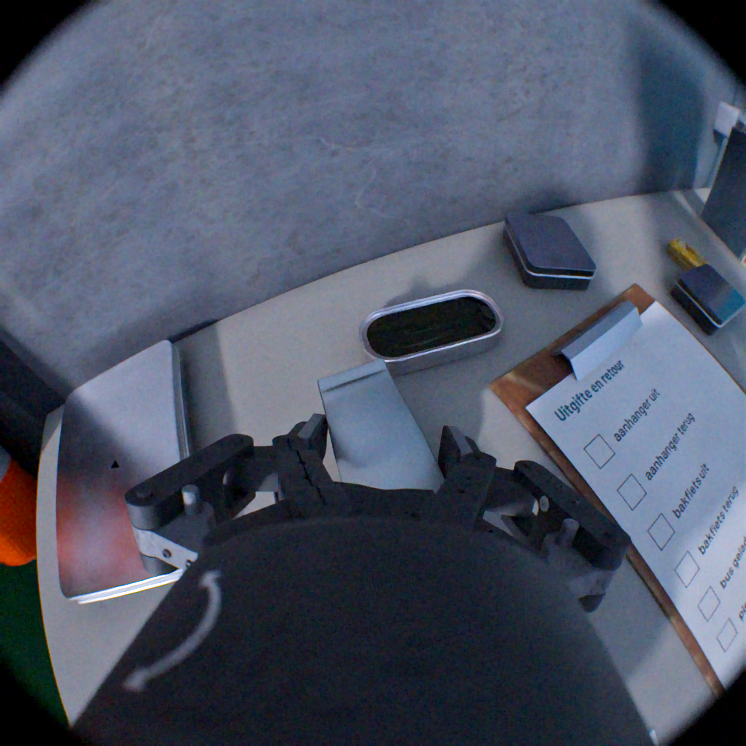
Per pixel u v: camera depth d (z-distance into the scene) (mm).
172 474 85
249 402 237
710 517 138
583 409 201
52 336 211
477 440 203
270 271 285
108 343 250
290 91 174
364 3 134
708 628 96
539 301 267
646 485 164
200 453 101
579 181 343
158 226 205
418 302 252
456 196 302
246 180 214
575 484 175
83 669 115
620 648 113
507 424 207
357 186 257
